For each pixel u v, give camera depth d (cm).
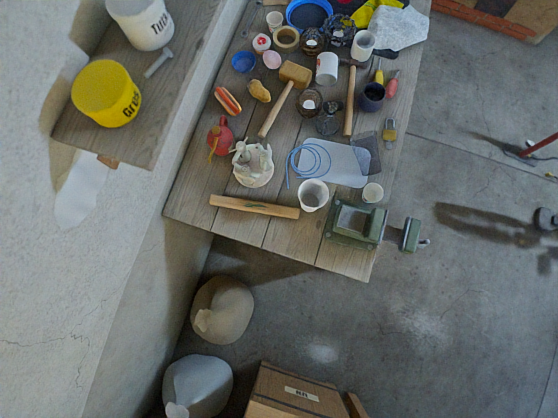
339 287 180.7
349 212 94.4
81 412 87.9
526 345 168.2
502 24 206.3
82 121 52.1
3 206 46.6
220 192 107.5
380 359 171.2
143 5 46.1
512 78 205.6
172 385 141.4
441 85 205.9
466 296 176.4
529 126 197.4
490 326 171.9
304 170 107.6
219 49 113.1
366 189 104.6
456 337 171.7
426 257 182.3
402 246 88.1
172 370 152.1
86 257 73.0
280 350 174.5
